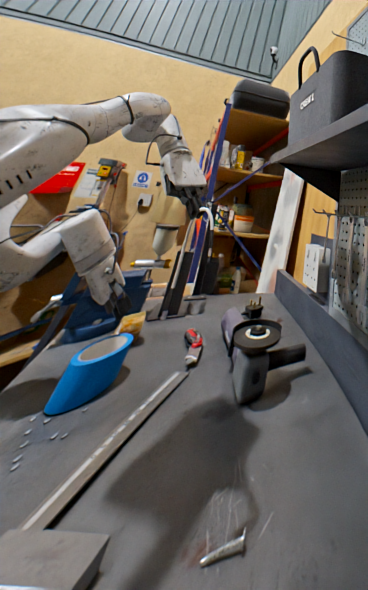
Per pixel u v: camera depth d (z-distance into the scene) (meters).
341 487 0.451
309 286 0.858
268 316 0.924
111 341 0.675
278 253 1.557
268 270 1.596
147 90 3.558
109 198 2.887
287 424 0.527
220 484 0.450
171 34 4.037
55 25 3.378
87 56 3.367
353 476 0.464
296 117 0.807
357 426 0.533
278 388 0.600
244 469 0.465
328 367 0.678
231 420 0.532
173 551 0.401
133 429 0.521
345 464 0.476
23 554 0.403
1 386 2.114
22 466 0.511
